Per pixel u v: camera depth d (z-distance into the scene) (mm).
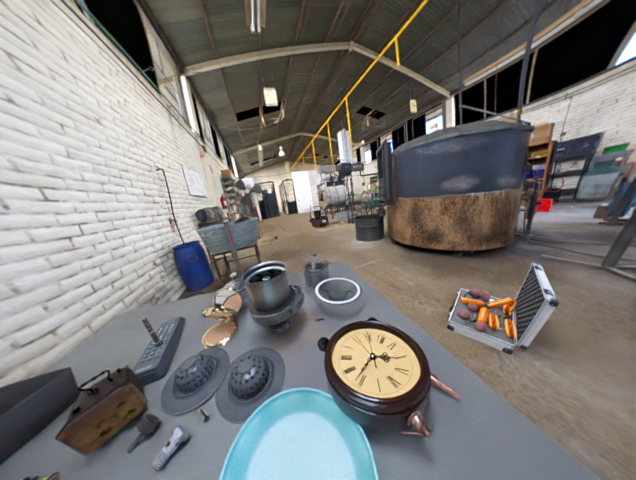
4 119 657
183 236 2308
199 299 472
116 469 130
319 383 204
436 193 1665
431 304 1147
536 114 3852
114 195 1210
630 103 2849
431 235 1831
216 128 6252
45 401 171
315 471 119
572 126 3376
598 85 3009
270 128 8566
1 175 613
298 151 14867
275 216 11538
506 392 542
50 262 704
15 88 710
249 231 1853
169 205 2086
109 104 1228
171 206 2010
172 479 121
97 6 1282
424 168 1683
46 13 915
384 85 5935
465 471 105
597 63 3040
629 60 1442
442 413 145
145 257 1467
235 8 2491
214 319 344
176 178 2410
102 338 328
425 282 1425
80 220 893
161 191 1956
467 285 1259
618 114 2937
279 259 2698
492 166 1341
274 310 265
